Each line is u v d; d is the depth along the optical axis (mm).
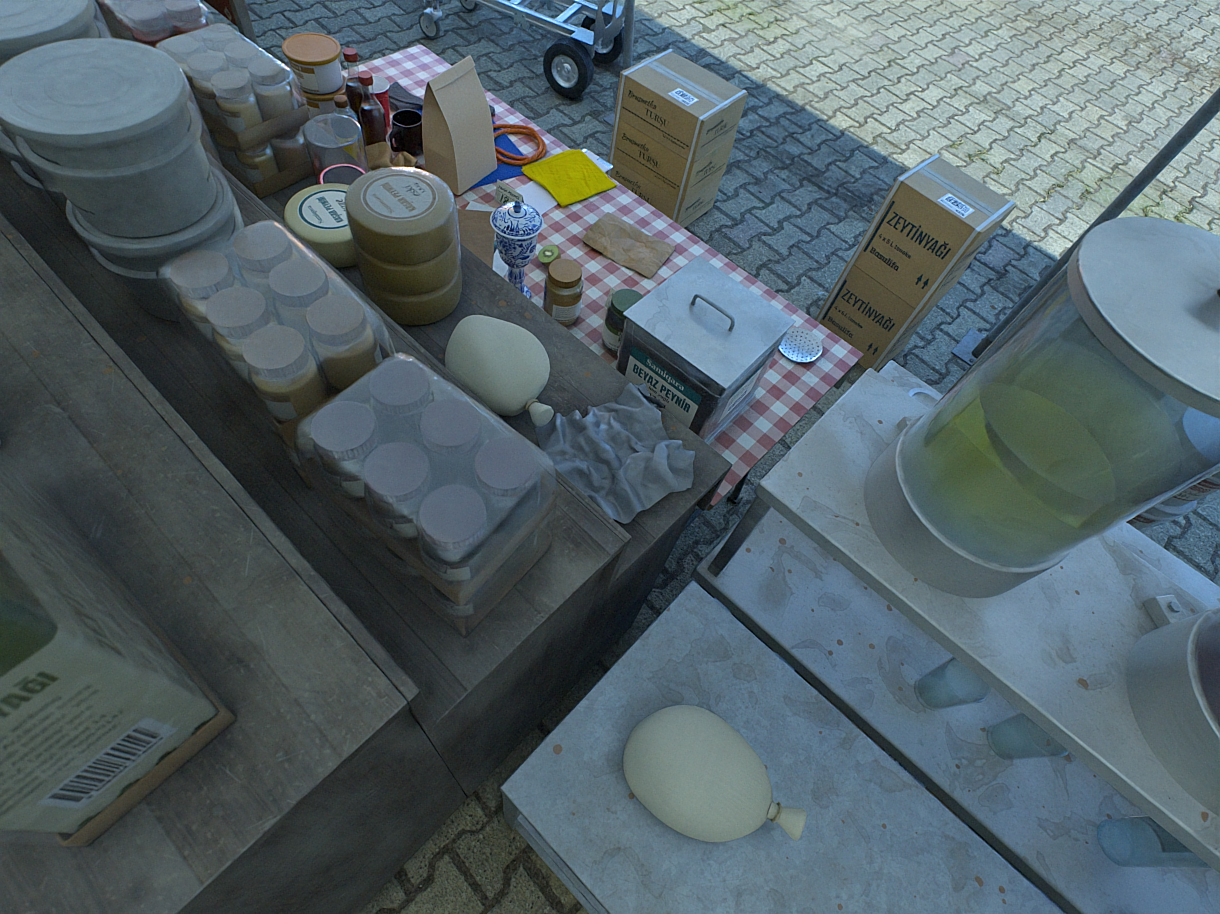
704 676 980
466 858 1540
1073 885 968
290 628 575
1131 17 4855
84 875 467
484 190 1694
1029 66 4189
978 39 4303
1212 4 5224
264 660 558
